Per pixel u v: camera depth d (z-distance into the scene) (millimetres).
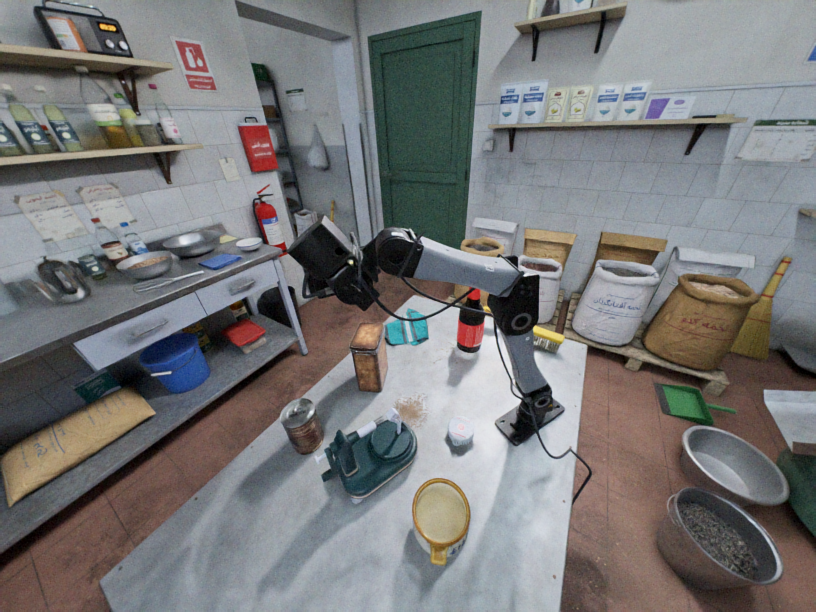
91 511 1252
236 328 1895
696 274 1678
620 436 1475
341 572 477
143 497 1297
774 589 971
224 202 1873
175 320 1281
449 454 644
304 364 2009
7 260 1191
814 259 1674
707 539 963
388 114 2658
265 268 1605
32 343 951
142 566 490
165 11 1406
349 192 3353
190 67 1544
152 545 516
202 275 1367
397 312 1143
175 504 1269
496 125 2020
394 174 2917
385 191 3077
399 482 597
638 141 1839
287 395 1779
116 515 1236
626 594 979
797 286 1766
